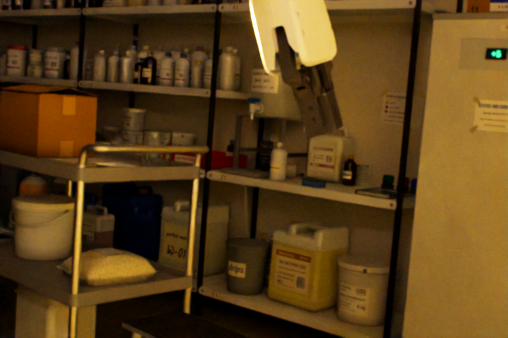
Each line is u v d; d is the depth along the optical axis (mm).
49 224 2410
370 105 3487
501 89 2451
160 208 4033
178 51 3953
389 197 2974
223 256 3868
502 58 2442
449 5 3228
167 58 3789
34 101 2346
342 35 3571
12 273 2214
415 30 2848
